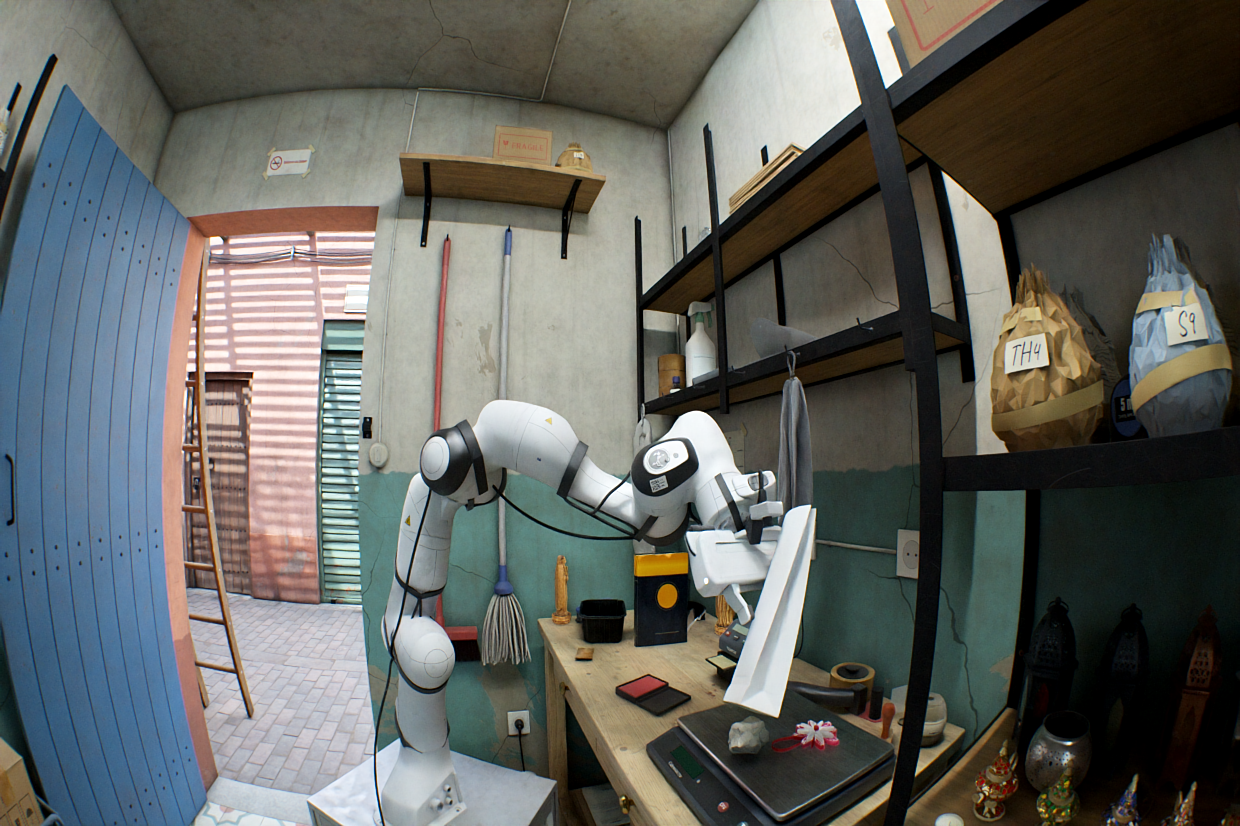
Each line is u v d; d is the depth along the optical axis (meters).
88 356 0.671
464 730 1.458
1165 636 0.222
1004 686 0.515
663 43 1.427
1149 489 0.293
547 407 1.659
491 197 1.610
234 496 3.767
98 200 0.610
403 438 1.479
